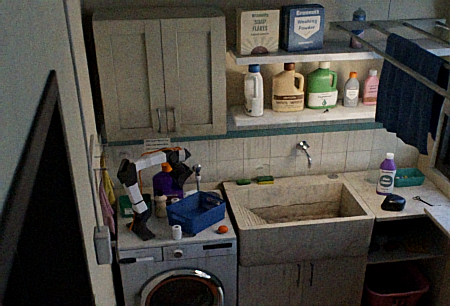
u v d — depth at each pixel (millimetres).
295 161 3563
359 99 3383
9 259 807
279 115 3146
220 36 2776
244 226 3087
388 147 3623
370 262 3385
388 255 3443
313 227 3129
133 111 2907
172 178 3150
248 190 3459
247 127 3385
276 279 3337
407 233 3661
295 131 3453
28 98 1144
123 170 2880
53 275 1755
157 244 2989
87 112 2499
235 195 3461
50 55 1517
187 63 2826
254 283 3325
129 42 2726
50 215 1646
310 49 3040
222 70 2866
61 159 1562
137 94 2864
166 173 3219
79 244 1711
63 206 1638
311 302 3469
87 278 1780
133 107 2896
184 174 3096
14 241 848
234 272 3175
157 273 3099
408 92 1984
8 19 1025
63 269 1750
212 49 2803
